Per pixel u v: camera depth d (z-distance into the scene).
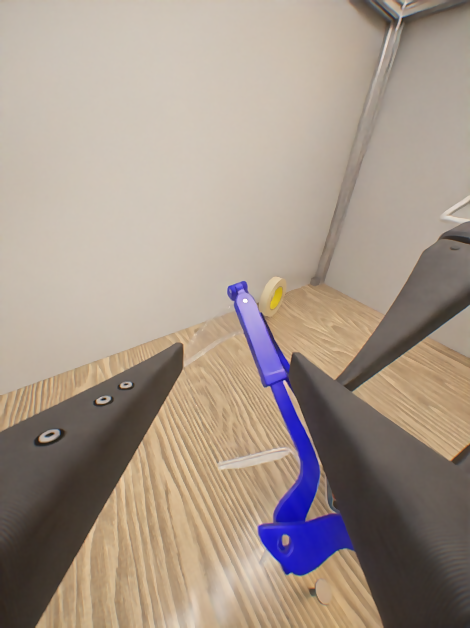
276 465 0.355
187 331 0.610
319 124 0.534
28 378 0.434
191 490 0.321
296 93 0.461
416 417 0.441
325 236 0.797
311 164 0.584
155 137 0.359
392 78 0.546
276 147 0.498
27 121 0.274
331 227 0.777
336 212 0.745
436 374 0.539
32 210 0.317
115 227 0.391
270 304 0.703
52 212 0.331
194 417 0.411
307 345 0.596
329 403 0.058
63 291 0.393
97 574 0.250
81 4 0.253
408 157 0.569
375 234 0.693
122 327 0.500
